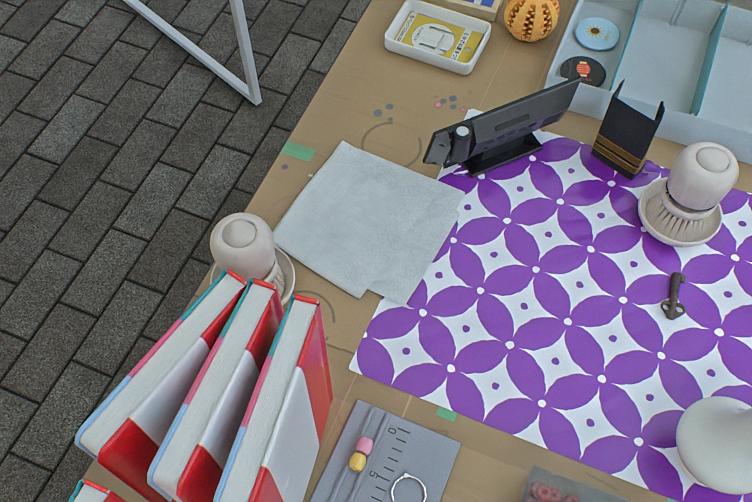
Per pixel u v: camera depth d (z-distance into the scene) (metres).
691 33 1.003
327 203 0.865
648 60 0.979
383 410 0.741
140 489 0.607
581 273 0.823
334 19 2.014
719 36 0.922
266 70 1.922
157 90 1.887
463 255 0.835
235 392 0.554
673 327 0.790
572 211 0.864
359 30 1.013
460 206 0.868
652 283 0.816
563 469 0.717
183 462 0.522
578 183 0.884
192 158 1.780
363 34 1.009
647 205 0.860
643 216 0.835
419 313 0.799
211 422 0.533
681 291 0.811
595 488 0.708
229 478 0.512
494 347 0.779
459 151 0.830
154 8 2.035
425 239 0.843
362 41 1.003
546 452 0.725
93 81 1.903
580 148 0.910
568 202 0.870
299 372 0.550
